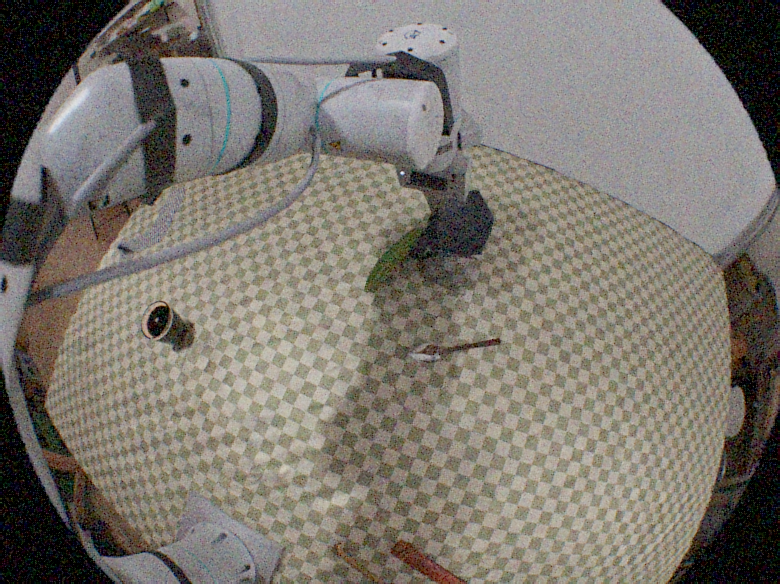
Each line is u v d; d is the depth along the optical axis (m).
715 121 0.366
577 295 0.629
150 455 0.476
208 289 0.631
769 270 0.994
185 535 0.400
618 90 0.493
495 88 0.650
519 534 0.437
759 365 0.822
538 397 0.542
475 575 0.406
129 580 0.137
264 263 0.657
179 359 0.564
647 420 0.509
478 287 0.635
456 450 0.506
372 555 0.427
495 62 0.586
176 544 0.308
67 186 0.098
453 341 0.588
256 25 0.642
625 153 0.624
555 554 0.412
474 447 0.508
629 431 0.503
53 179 0.088
